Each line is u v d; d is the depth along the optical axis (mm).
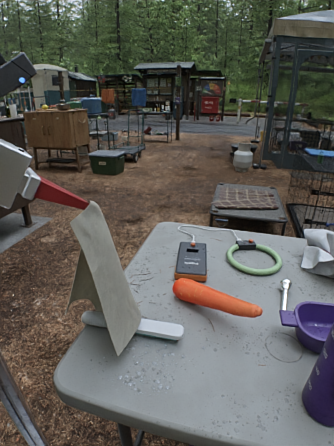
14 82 237
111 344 449
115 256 386
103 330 476
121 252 2122
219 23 27807
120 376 395
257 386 379
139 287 585
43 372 1176
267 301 545
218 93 12675
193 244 694
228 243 760
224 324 491
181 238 785
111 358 424
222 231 827
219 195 2735
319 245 646
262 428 323
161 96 13557
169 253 711
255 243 723
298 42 3655
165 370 406
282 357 423
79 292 449
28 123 4034
